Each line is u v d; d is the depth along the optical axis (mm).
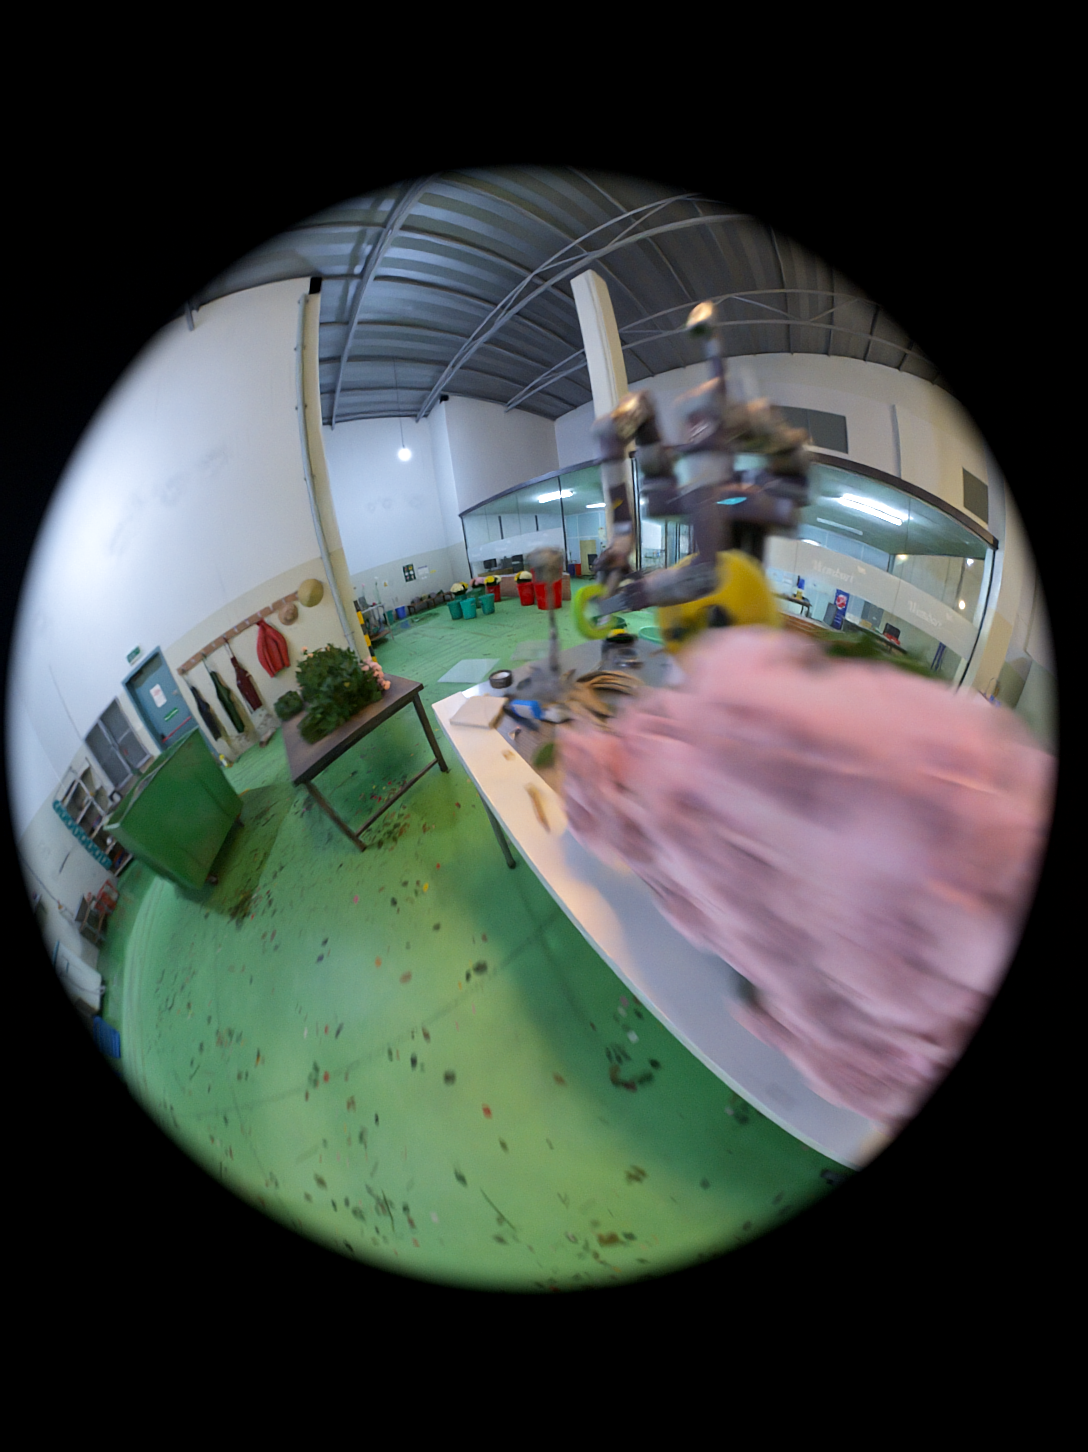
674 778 140
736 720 95
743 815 93
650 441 402
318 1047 339
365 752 1938
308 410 1058
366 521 5633
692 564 293
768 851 77
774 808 74
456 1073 401
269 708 2571
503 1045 499
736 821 100
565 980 686
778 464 206
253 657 2171
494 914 928
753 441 173
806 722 60
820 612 4040
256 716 2427
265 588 1981
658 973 162
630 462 2791
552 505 6915
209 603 1385
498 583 6310
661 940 187
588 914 226
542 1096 337
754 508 292
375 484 5175
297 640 2626
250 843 1154
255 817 1367
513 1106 307
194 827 712
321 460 1674
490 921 904
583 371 3522
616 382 1811
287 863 1073
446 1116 253
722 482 198
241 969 453
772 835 76
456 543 7483
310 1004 484
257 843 1164
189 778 747
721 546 254
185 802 675
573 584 7844
